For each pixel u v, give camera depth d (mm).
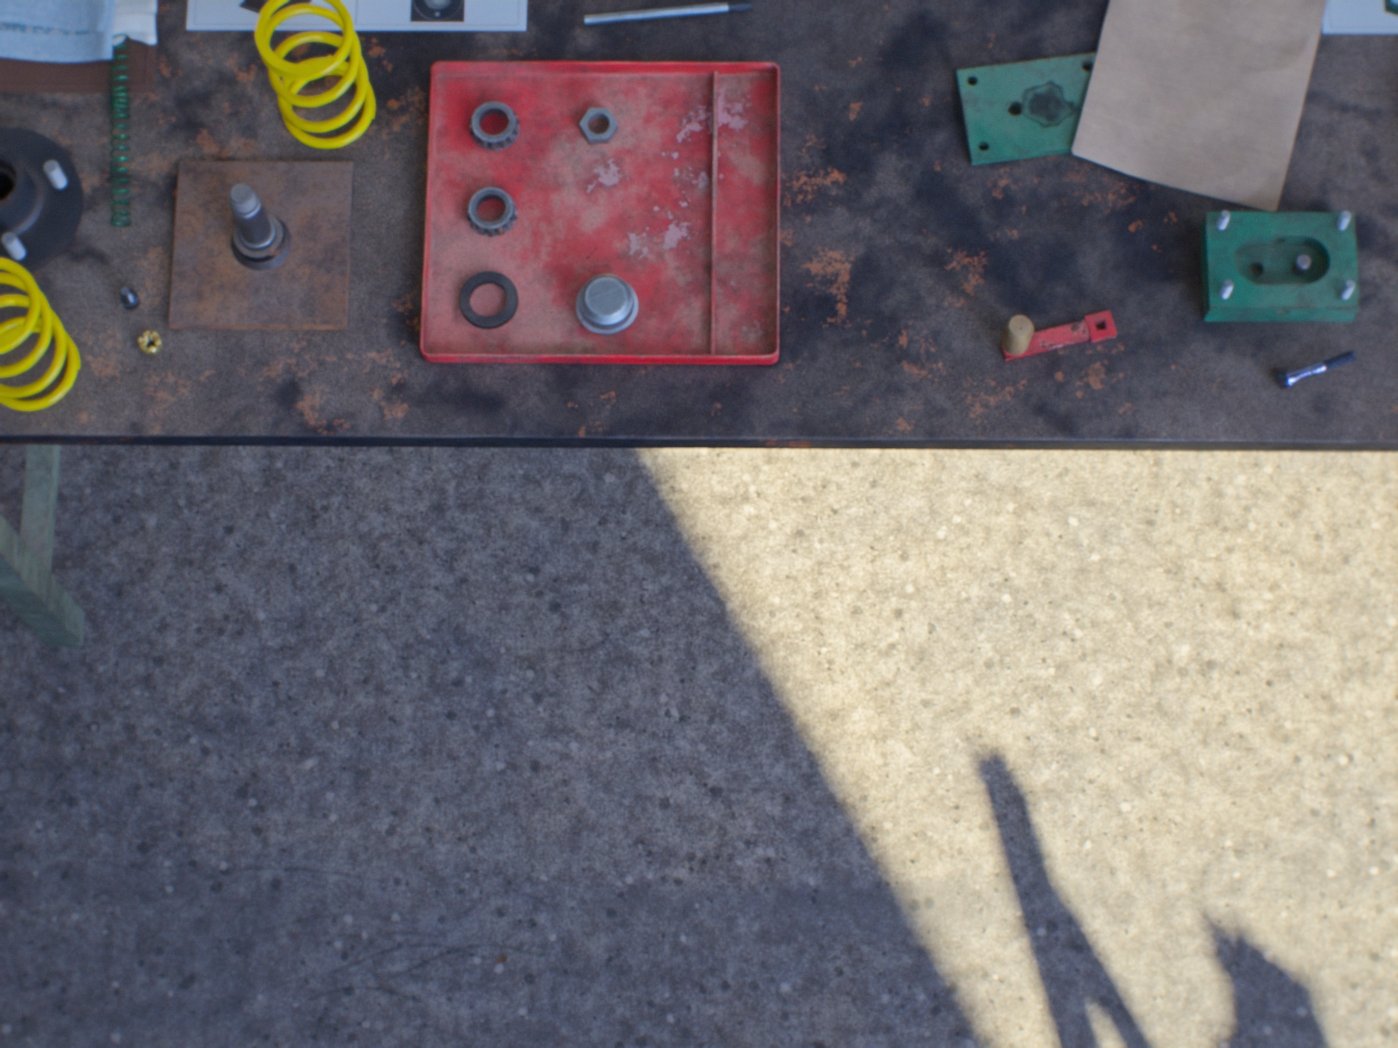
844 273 2453
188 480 3305
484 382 2431
